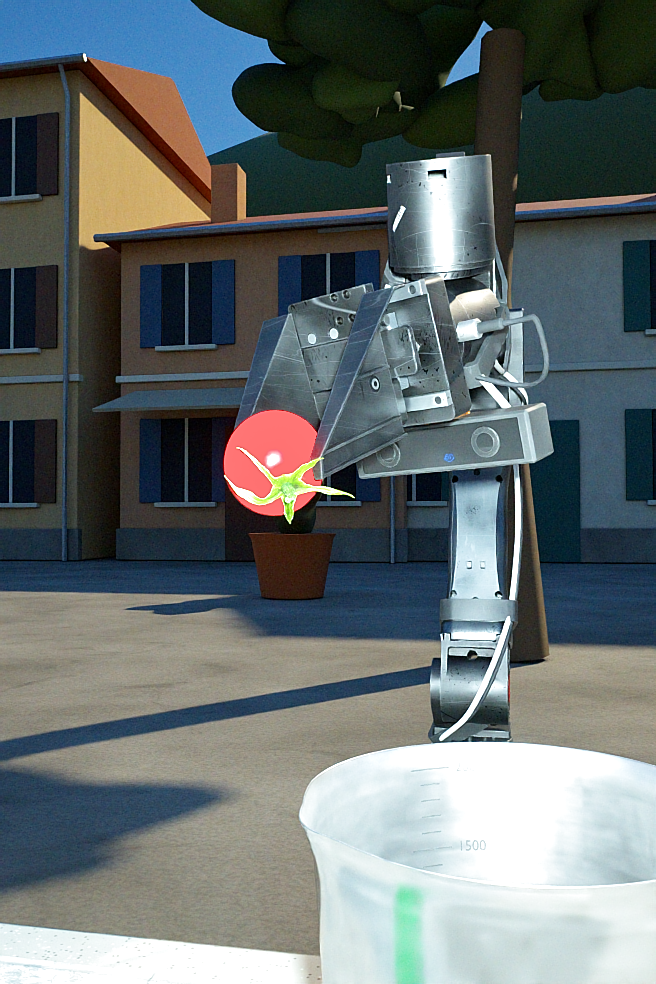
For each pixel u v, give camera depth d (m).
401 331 0.429
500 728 0.768
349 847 0.261
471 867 0.372
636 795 0.347
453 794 0.375
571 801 0.365
